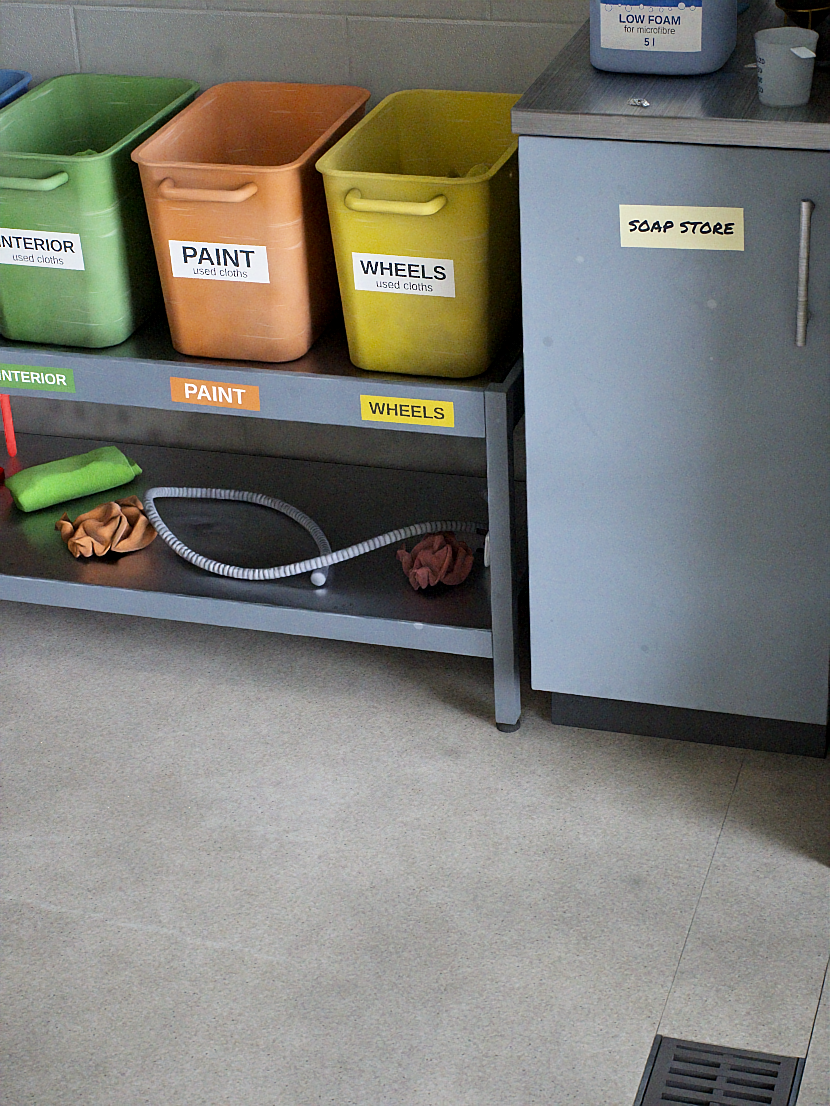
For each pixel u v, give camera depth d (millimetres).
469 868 2725
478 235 2736
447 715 3027
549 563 2800
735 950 2568
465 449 3342
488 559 3067
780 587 2720
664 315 2600
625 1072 2397
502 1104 2362
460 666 3136
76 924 2663
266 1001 2525
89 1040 2480
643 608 2791
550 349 2663
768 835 2758
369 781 2898
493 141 3004
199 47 3166
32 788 2918
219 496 3278
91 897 2708
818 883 2670
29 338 2999
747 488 2672
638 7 2577
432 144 3033
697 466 2678
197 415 3452
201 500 3287
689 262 2561
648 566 2761
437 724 3009
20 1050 2471
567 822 2800
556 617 2834
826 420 2601
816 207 2486
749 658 2779
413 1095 2380
